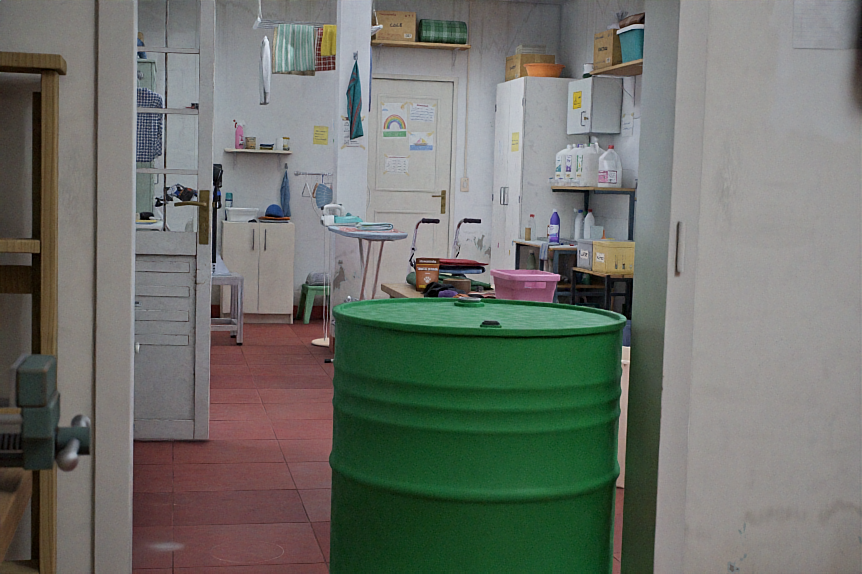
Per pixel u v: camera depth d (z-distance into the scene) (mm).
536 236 9725
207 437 5383
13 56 1855
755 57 2261
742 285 2296
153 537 3944
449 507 2261
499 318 2484
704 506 2320
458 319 2442
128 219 2049
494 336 2230
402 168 10410
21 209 2022
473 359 2234
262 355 8096
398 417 2285
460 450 2249
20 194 2020
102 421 2069
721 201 2272
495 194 10397
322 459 5123
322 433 5651
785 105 2281
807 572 2376
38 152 1958
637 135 8770
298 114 10172
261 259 9816
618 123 9090
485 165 10533
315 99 10190
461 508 2258
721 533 2332
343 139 8166
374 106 10317
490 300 2796
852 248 2335
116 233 2047
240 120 9994
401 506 2293
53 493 1942
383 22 10009
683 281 2260
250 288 9818
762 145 2279
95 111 2033
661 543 2298
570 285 9099
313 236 10287
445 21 10181
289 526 4117
